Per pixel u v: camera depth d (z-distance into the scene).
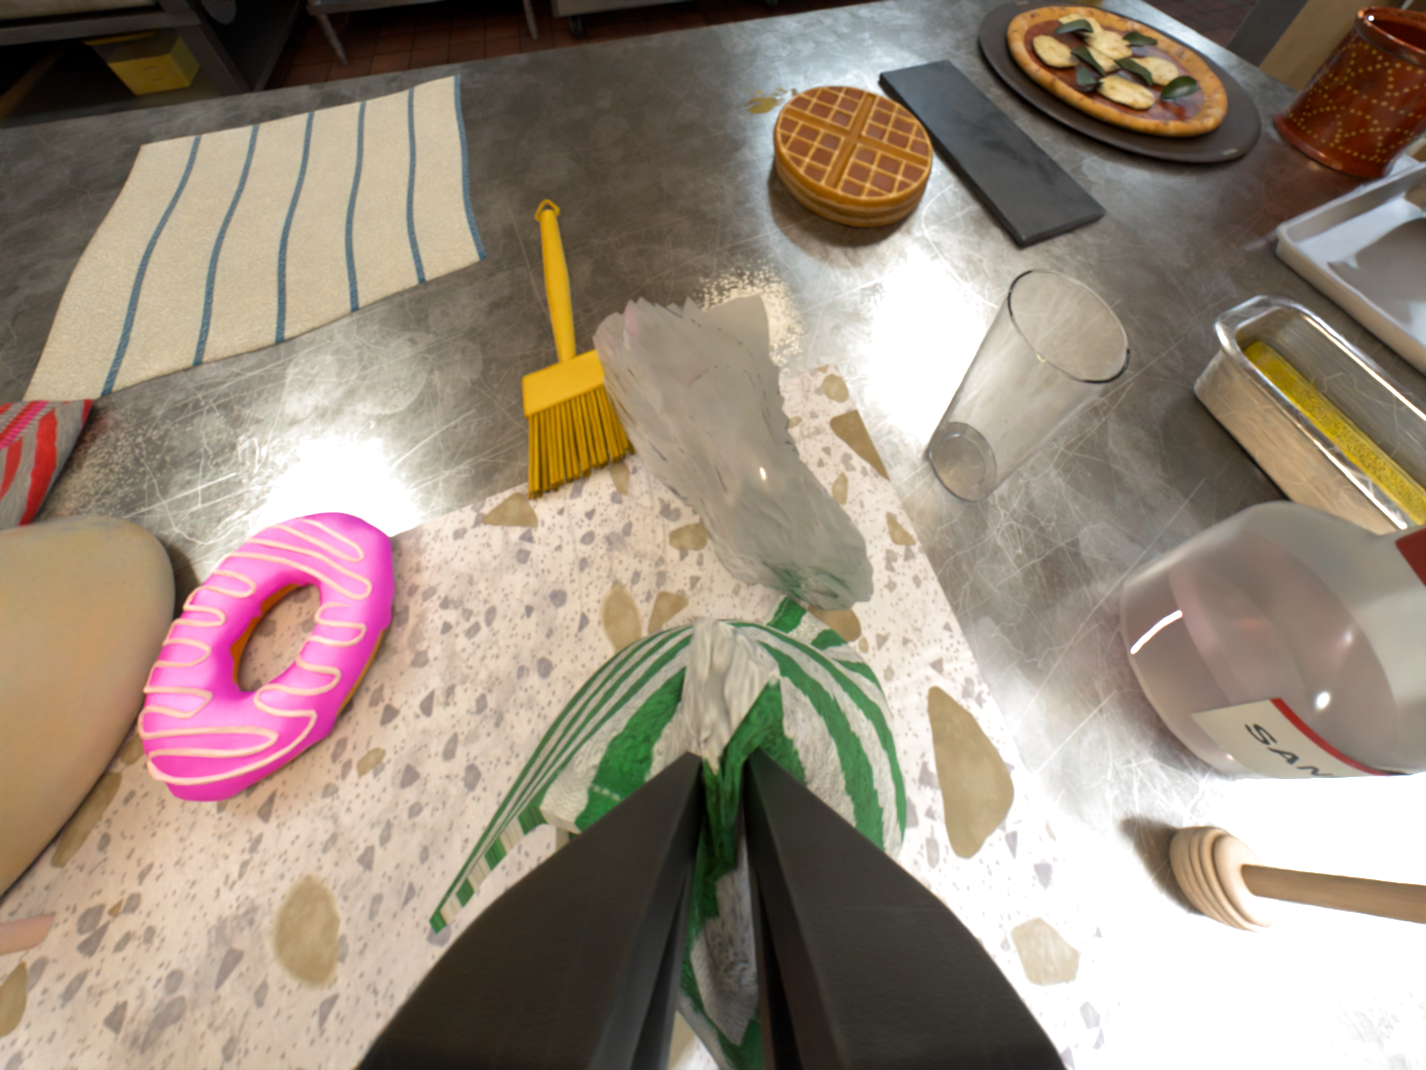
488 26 2.497
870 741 0.189
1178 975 0.224
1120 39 0.772
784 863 0.067
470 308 0.417
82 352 0.371
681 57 0.690
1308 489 0.344
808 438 0.365
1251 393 0.363
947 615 0.303
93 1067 0.193
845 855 0.068
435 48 2.339
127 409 0.348
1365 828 0.258
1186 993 0.221
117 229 0.442
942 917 0.057
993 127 0.615
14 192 0.463
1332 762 0.215
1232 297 0.480
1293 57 1.795
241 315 0.398
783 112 0.558
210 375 0.367
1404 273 0.513
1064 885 0.238
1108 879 0.241
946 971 0.050
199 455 0.333
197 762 0.222
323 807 0.238
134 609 0.259
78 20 1.448
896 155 0.528
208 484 0.322
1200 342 0.444
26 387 0.353
